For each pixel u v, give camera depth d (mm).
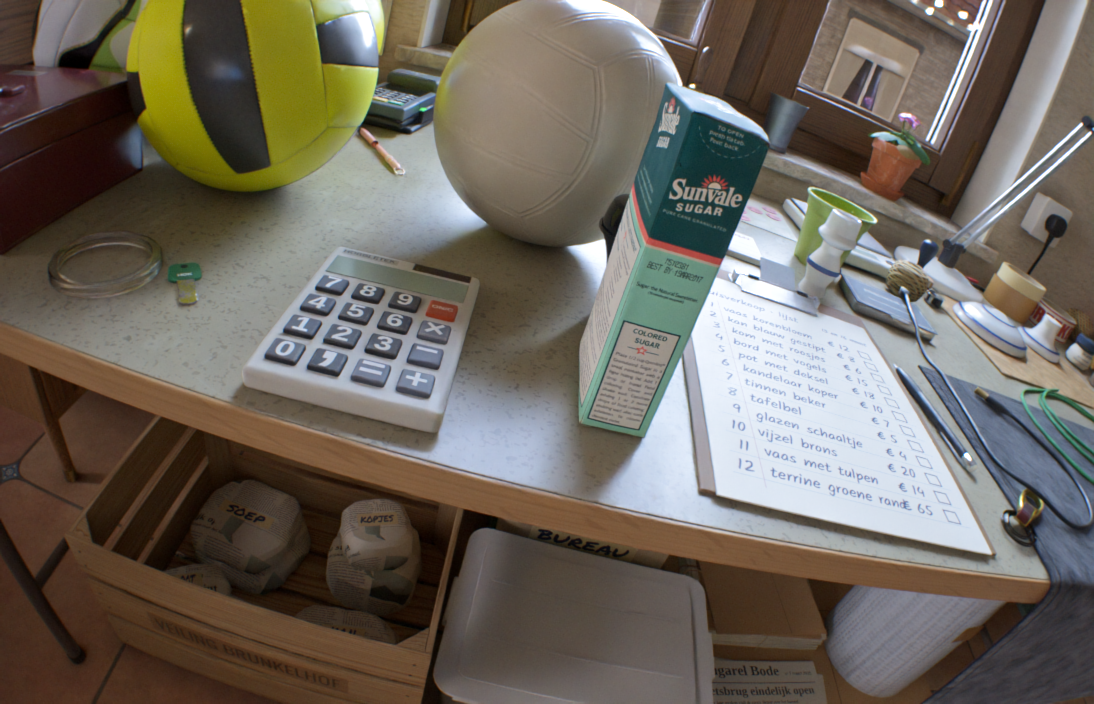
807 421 384
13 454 896
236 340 299
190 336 290
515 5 395
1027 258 963
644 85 382
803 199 955
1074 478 431
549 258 492
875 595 982
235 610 599
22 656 621
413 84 766
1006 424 487
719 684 952
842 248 571
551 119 371
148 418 1112
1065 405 604
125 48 410
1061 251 945
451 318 346
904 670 933
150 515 779
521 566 894
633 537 287
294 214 439
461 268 436
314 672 669
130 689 674
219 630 647
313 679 683
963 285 821
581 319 421
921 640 890
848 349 507
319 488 1035
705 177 244
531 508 280
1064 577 311
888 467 365
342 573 881
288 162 398
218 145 355
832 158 1033
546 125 373
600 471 298
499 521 998
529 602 842
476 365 343
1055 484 417
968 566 305
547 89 366
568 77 364
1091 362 793
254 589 861
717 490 303
